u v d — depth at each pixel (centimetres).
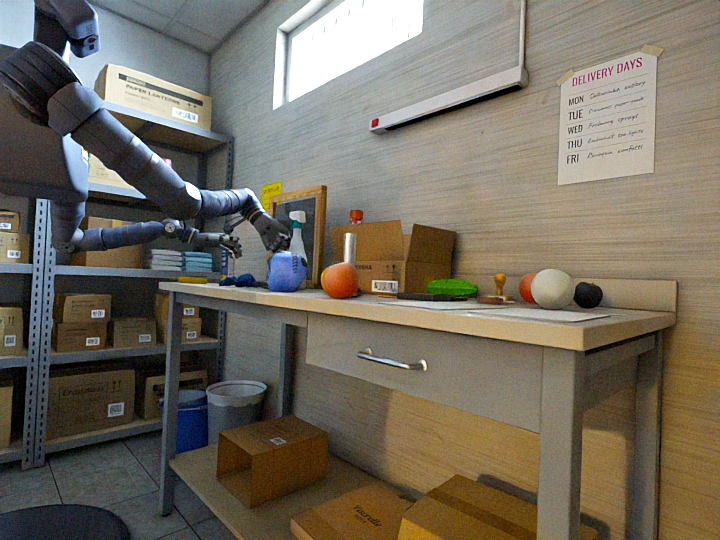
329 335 84.8
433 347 65.4
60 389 195.5
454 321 58.1
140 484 174.8
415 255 112.6
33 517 107.5
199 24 250.0
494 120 122.0
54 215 120.8
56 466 187.3
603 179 99.8
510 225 116.9
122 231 133.7
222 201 106.4
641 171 94.0
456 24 133.6
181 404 203.2
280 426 147.1
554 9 110.4
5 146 78.9
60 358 190.6
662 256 90.6
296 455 134.0
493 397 57.5
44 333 186.0
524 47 116.1
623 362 79.1
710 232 84.8
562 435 50.1
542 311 66.8
